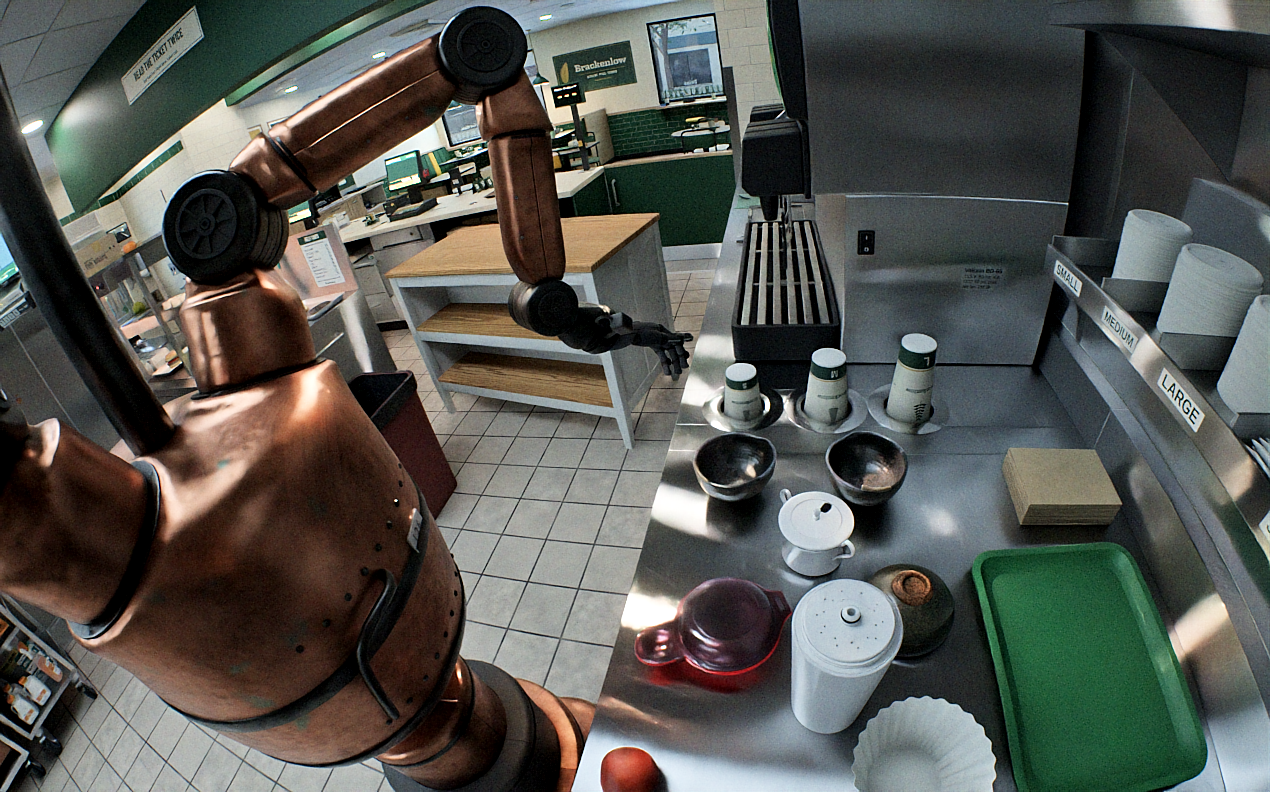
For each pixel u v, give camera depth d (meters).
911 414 0.847
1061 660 0.460
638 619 0.650
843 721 0.449
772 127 0.884
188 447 0.341
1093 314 0.431
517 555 1.940
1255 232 0.305
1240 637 0.310
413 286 2.299
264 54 1.515
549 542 1.970
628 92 8.187
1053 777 0.362
